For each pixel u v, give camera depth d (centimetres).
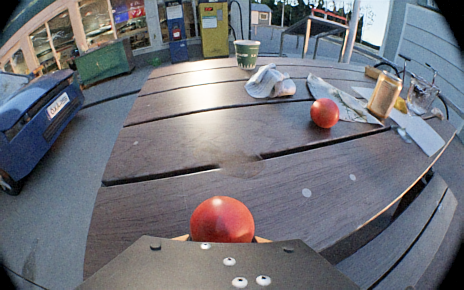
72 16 198.1
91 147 134.5
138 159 22.7
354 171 19.5
